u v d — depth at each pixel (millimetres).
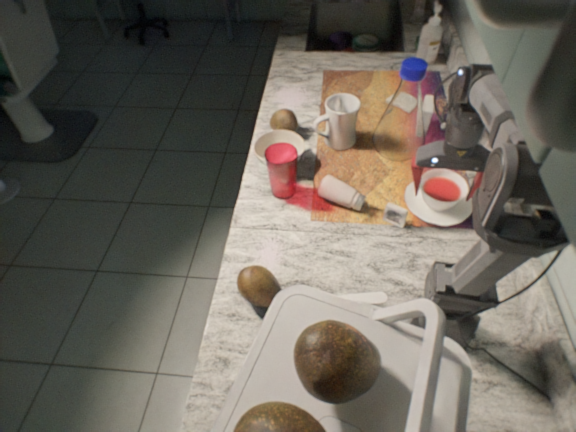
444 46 1352
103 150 2505
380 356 379
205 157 2422
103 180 2326
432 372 331
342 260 827
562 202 142
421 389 324
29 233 2087
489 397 645
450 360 408
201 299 1790
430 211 891
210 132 2580
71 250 2002
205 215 2116
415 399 322
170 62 3190
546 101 92
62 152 2474
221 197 2197
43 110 2780
